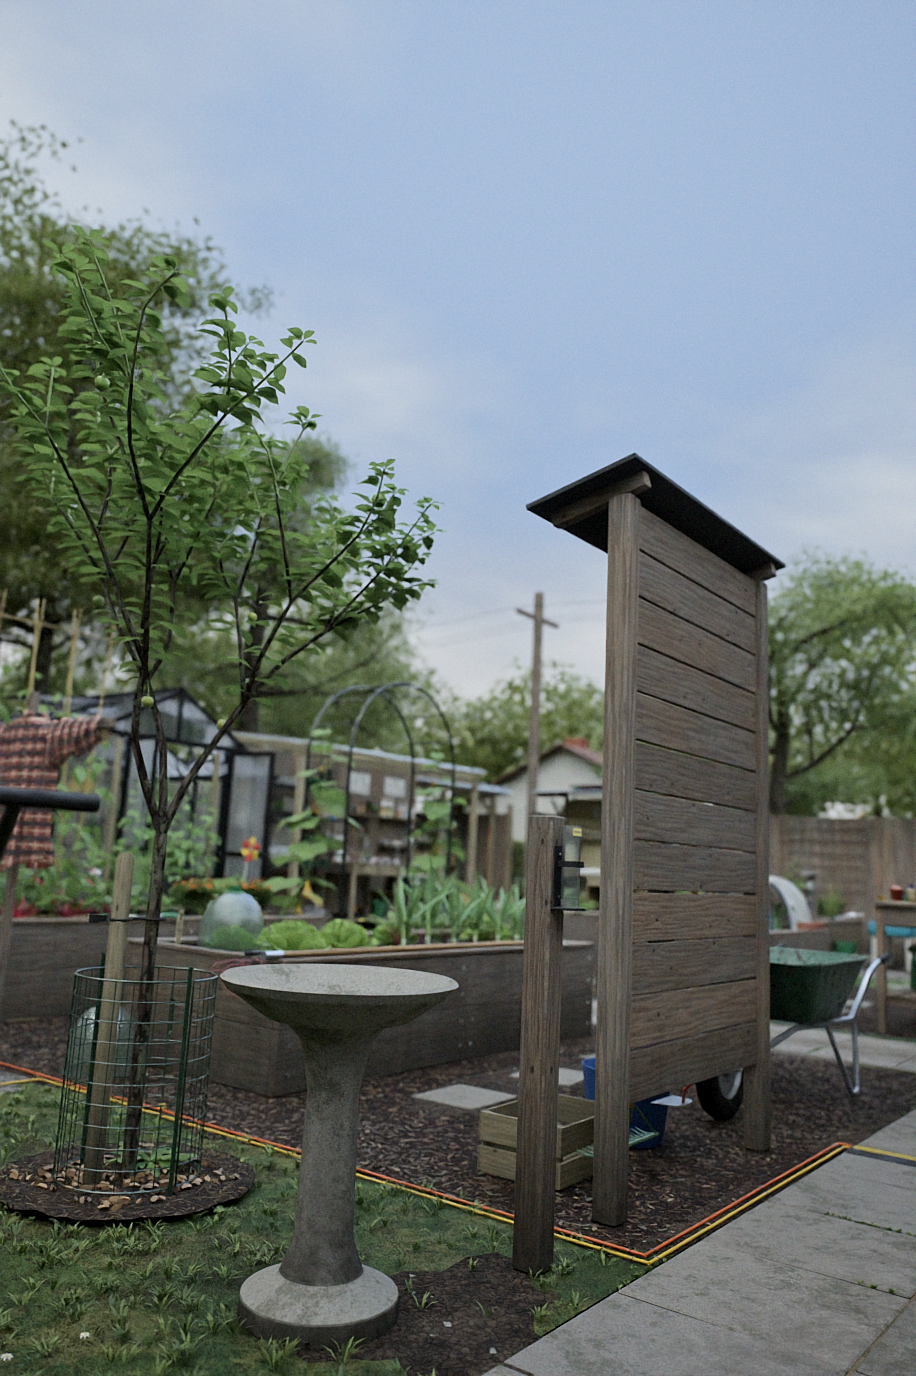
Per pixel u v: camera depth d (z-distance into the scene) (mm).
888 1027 6628
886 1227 2721
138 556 3305
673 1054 2980
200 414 3295
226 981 2034
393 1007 1963
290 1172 2939
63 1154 2928
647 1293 2213
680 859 3105
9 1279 2123
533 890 2445
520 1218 2318
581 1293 2199
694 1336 2016
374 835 13353
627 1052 2723
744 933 3460
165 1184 2681
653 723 3023
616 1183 2631
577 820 16784
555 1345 1948
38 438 2710
